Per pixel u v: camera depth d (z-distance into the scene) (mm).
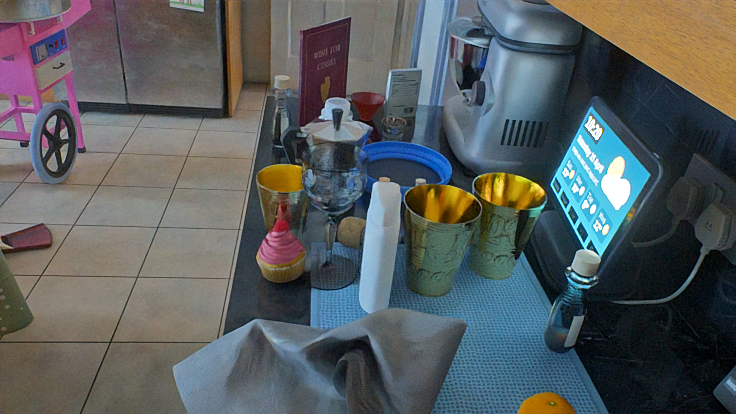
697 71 352
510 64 969
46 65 2482
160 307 2010
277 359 623
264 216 793
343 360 578
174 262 2230
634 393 659
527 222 752
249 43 3875
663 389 668
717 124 786
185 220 2483
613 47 1056
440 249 713
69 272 2126
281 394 599
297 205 770
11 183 2610
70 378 1719
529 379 659
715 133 789
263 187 756
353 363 562
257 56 3925
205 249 2319
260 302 732
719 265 773
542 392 644
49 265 2149
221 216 2535
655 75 927
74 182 2667
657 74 922
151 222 2447
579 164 836
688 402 655
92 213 2465
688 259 834
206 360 612
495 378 655
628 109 1000
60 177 2628
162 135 3170
